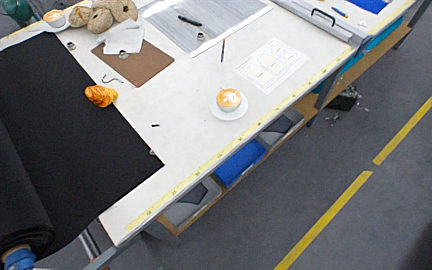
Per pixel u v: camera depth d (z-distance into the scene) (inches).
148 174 32.83
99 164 33.86
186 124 36.62
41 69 44.08
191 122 36.76
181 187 31.73
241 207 64.49
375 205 63.07
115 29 46.45
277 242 59.80
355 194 64.75
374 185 65.71
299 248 58.85
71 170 33.50
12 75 43.60
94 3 48.37
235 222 62.65
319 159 70.28
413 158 69.07
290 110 66.10
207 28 47.54
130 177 32.72
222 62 42.84
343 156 70.40
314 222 61.71
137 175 32.82
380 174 67.17
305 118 66.27
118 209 30.66
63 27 49.62
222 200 65.67
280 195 65.59
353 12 48.26
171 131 36.12
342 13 47.55
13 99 41.76
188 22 48.78
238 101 35.51
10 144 31.03
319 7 49.56
